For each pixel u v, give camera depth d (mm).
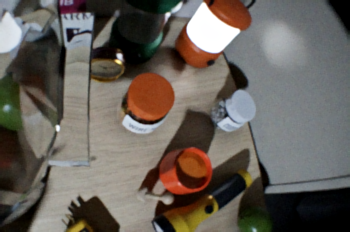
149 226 302
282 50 289
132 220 299
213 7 243
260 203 358
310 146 275
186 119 352
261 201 360
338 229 1037
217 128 364
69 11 225
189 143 344
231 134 369
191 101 362
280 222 1418
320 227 1247
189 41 332
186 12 394
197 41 322
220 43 308
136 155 320
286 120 322
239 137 373
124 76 341
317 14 186
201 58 346
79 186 291
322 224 1214
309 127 272
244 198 351
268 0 271
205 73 383
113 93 331
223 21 250
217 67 395
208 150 351
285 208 1457
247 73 397
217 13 245
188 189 264
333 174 228
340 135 209
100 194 296
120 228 292
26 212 263
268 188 393
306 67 250
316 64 227
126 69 345
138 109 244
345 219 945
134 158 318
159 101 252
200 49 331
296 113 296
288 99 308
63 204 280
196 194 330
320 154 254
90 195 292
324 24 182
